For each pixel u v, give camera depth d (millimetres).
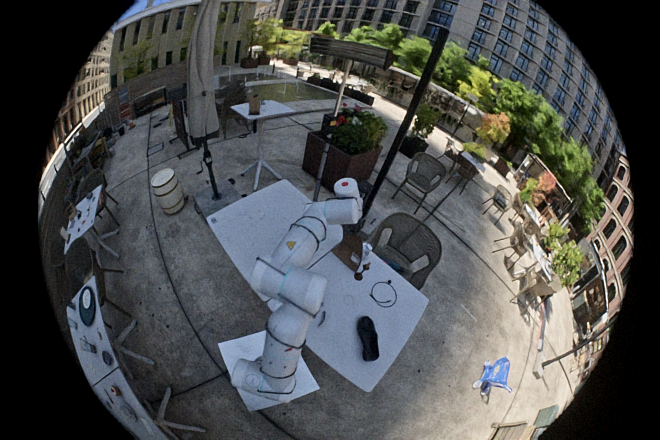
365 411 1018
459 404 1016
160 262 1391
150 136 2765
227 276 1586
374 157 2719
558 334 1582
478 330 1716
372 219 2388
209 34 656
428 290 2013
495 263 2650
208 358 1030
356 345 851
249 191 2368
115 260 1094
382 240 2364
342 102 6377
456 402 1042
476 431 624
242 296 1510
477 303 2003
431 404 1062
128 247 1284
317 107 5210
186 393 699
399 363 1387
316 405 1010
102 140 1509
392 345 879
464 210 3478
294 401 1000
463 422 807
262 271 407
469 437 582
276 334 374
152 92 3225
